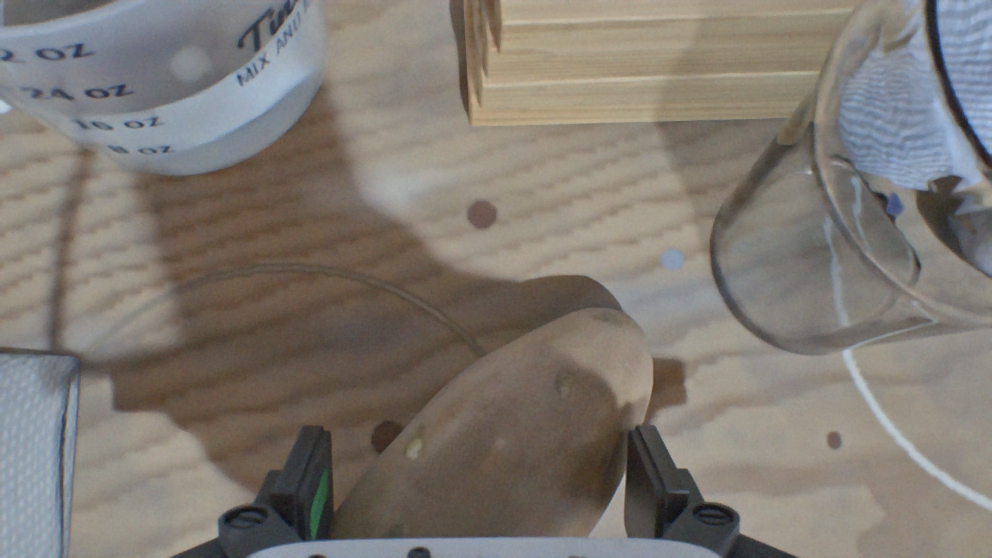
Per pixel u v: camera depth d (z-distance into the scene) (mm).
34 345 262
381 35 291
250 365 265
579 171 286
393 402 266
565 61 243
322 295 271
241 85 226
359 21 291
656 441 219
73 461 254
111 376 262
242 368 265
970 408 278
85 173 274
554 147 287
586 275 278
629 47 234
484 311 274
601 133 289
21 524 242
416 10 294
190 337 266
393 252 276
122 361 263
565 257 279
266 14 207
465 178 282
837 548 266
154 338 265
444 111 287
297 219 276
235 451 260
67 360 257
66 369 254
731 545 182
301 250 274
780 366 276
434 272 275
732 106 281
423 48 291
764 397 274
